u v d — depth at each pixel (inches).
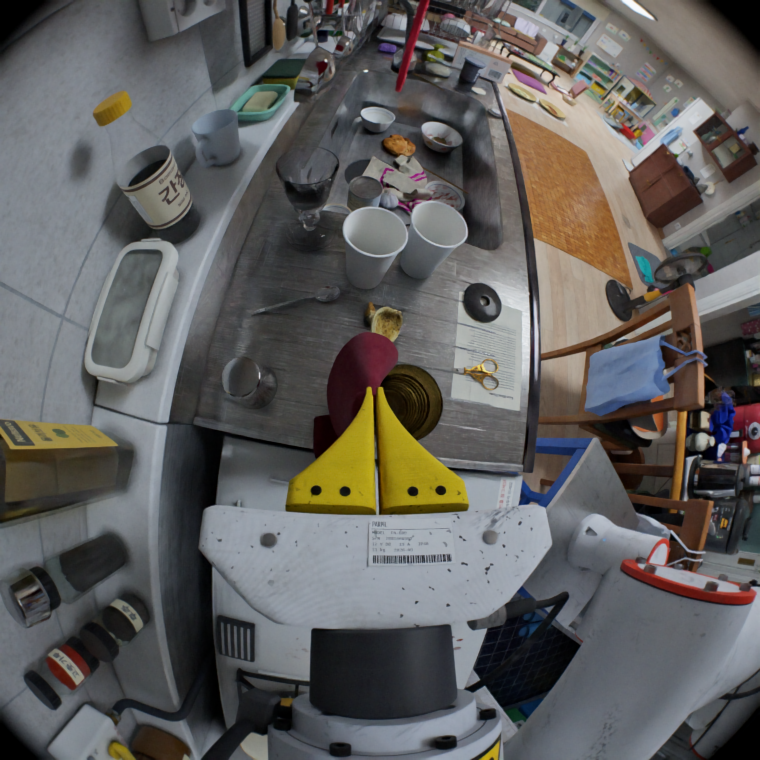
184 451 13.08
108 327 8.51
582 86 85.41
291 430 14.88
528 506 4.03
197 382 13.85
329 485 4.45
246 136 12.75
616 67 87.39
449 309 17.47
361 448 5.12
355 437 5.33
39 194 3.75
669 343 23.81
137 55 3.77
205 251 11.35
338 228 17.14
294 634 13.55
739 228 61.87
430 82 22.47
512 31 89.44
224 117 10.31
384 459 5.02
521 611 3.28
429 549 3.49
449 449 16.12
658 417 33.72
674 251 81.18
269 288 15.83
